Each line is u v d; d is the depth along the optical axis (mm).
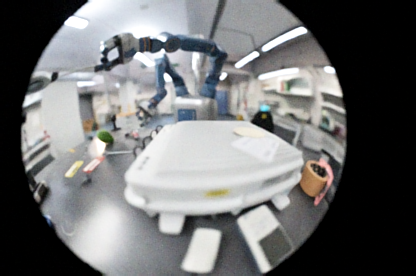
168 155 140
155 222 115
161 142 214
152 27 1441
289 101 1658
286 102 1791
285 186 94
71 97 1280
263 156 114
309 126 728
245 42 1844
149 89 6924
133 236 82
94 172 208
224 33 1672
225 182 101
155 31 1644
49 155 660
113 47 136
